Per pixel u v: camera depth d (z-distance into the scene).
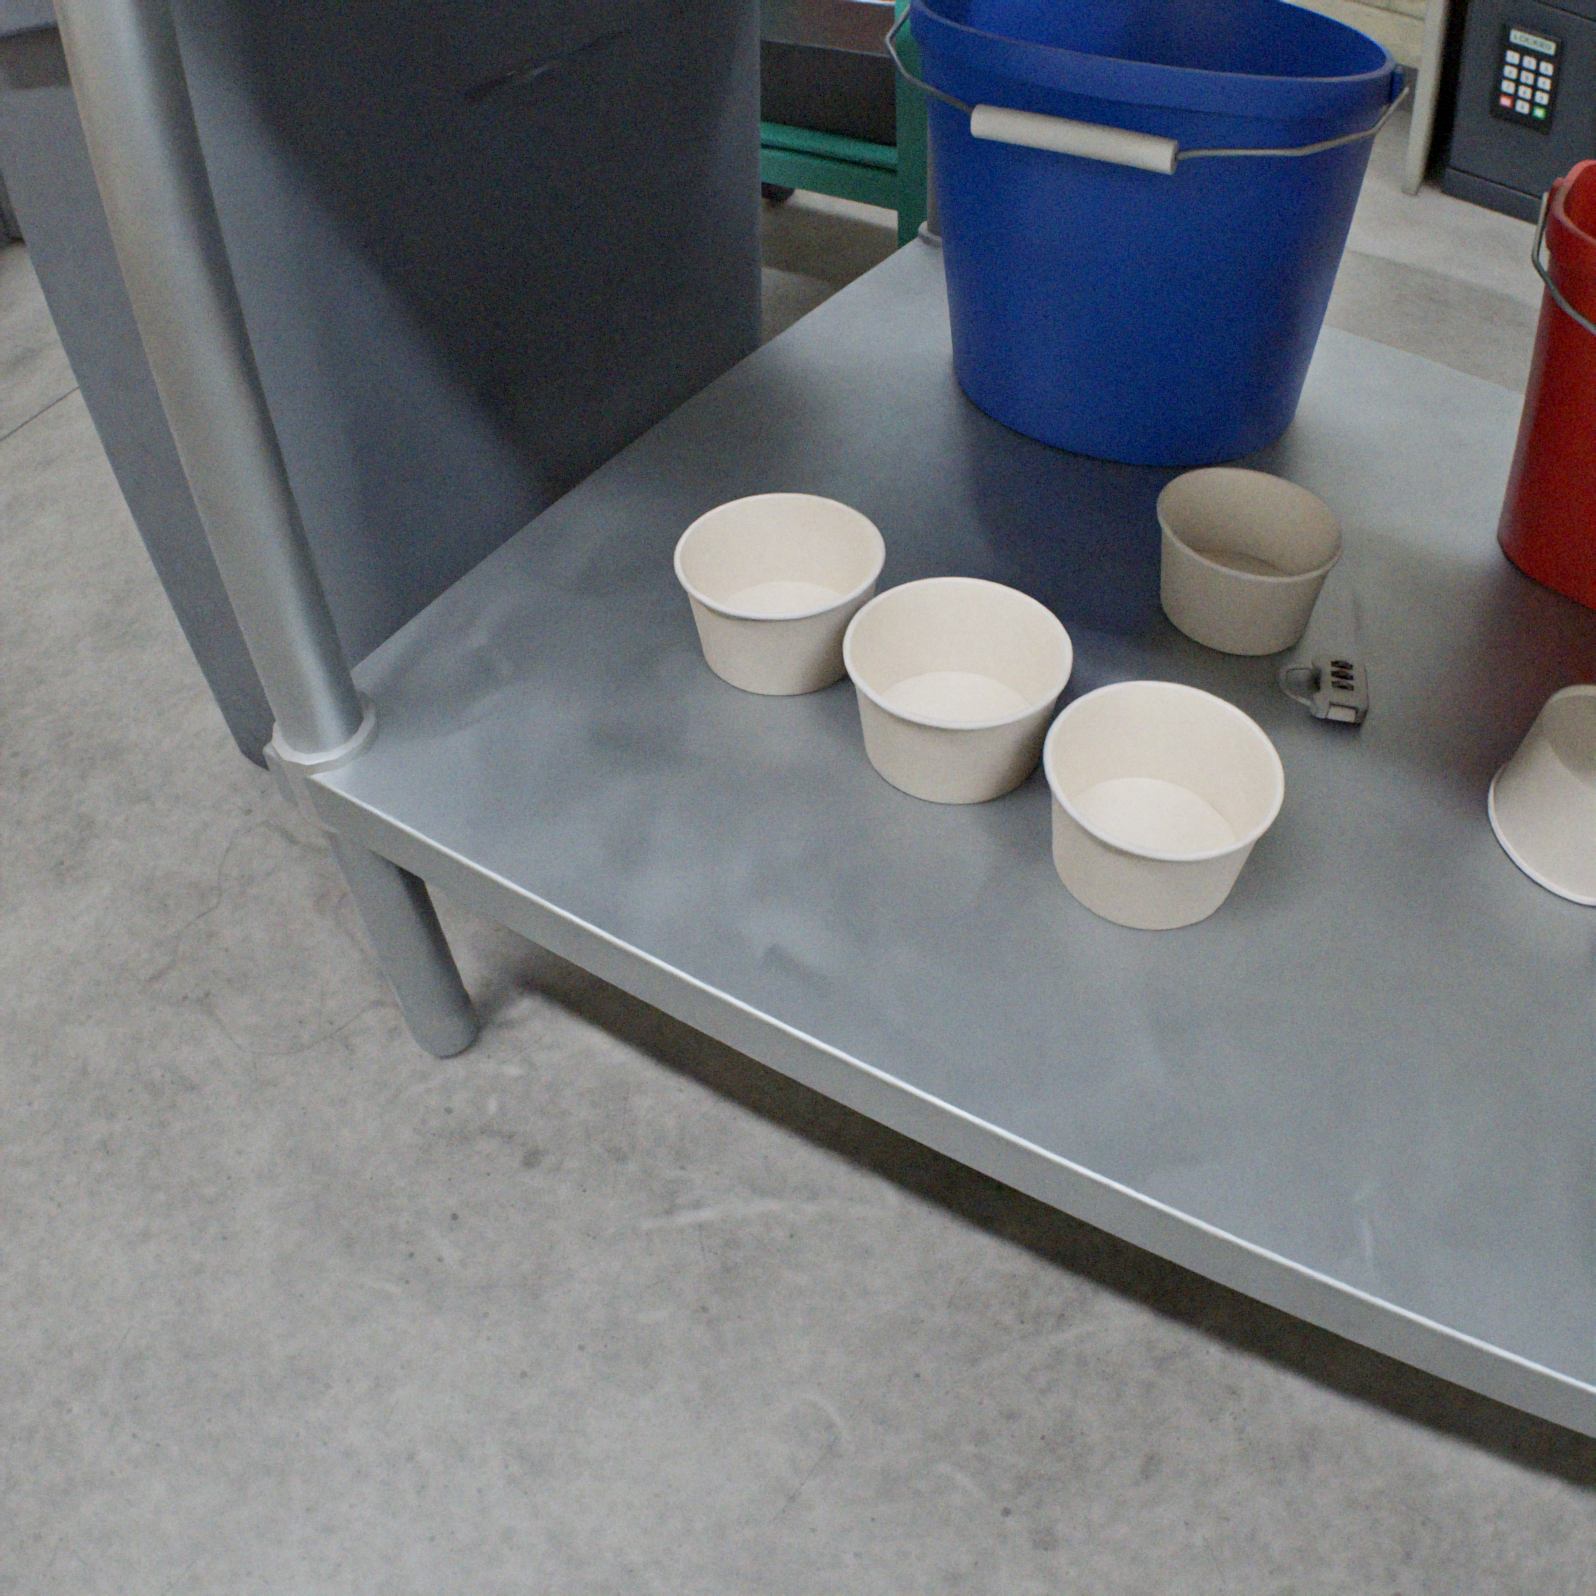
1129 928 0.510
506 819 0.564
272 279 0.577
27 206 0.612
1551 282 0.533
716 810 0.563
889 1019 0.487
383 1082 0.769
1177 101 0.546
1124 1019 0.481
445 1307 0.667
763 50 1.238
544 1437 0.615
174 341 0.432
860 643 0.567
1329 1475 0.571
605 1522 0.582
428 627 0.658
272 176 0.541
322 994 0.815
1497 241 1.639
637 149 0.765
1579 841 0.488
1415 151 1.691
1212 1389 0.613
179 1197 0.712
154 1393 0.623
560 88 0.679
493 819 0.565
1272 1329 0.633
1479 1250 0.400
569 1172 0.725
